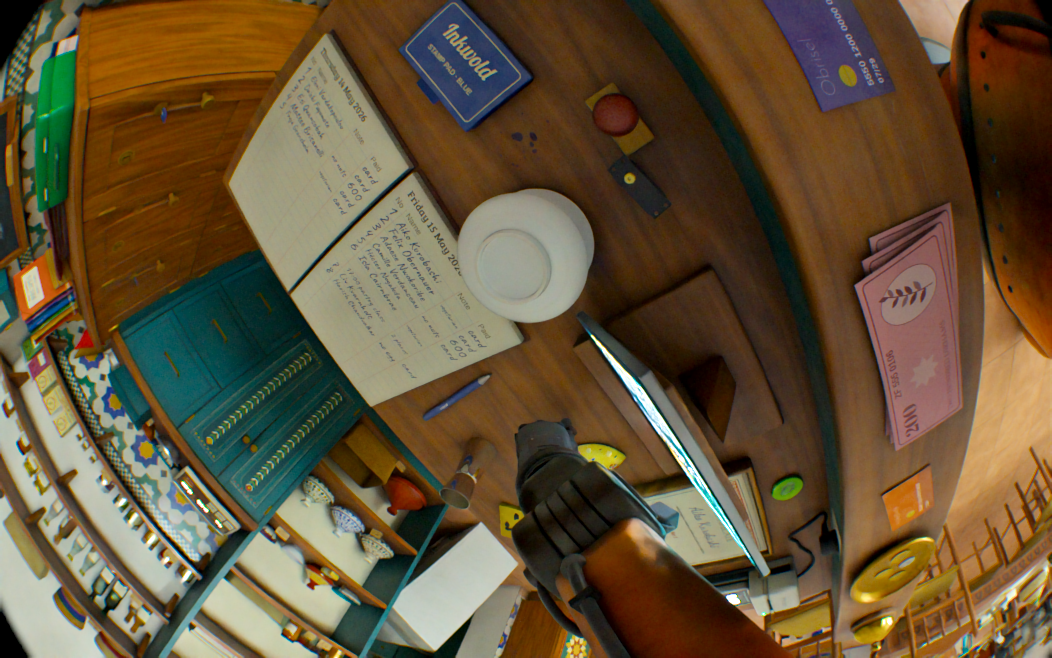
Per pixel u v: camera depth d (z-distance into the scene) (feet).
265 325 4.417
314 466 4.468
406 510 6.510
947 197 0.363
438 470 1.871
